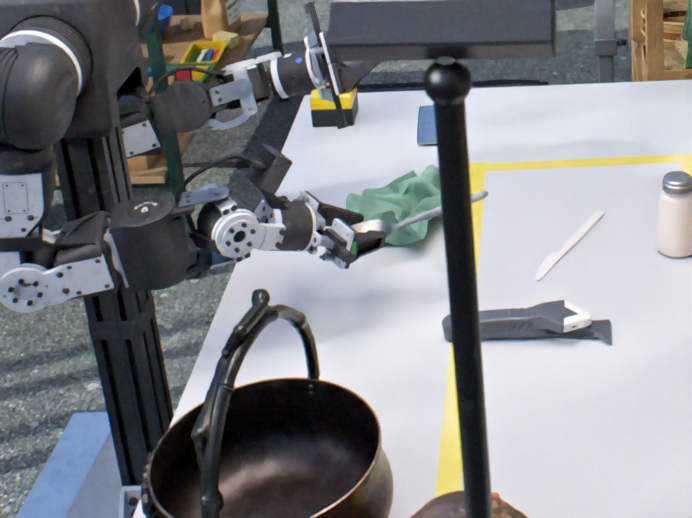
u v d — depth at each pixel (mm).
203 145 3766
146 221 1329
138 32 1523
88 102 1349
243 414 1213
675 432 1290
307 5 1650
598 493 1211
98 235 1334
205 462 1001
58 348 2815
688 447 1268
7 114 1207
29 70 1216
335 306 1530
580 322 1433
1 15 1332
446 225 717
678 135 1937
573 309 1451
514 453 1269
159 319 2908
